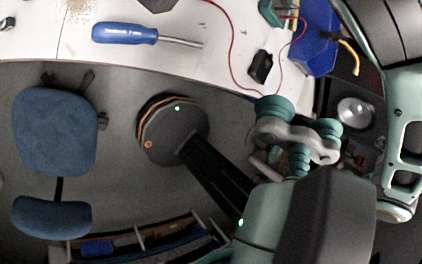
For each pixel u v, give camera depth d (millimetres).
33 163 364
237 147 2030
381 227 556
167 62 230
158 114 884
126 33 151
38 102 324
